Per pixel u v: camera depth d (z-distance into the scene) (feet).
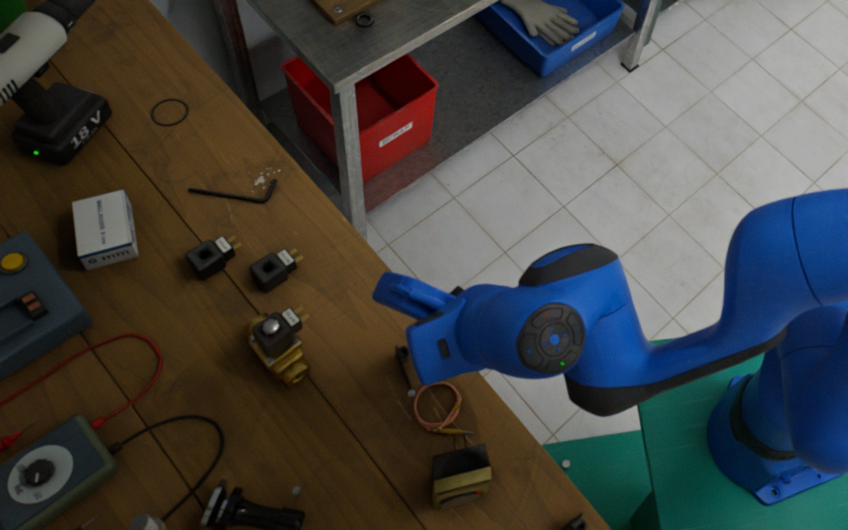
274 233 4.473
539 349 2.968
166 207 4.460
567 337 3.008
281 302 4.281
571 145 8.578
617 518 6.700
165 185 4.525
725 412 4.634
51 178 4.453
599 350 3.216
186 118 4.761
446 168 8.191
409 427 4.055
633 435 7.060
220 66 7.188
